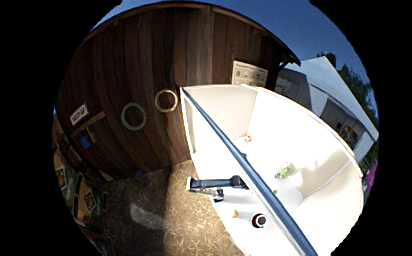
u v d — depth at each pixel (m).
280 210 0.083
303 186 0.637
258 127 1.186
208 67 1.028
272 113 0.919
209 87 0.724
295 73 1.755
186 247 0.677
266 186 0.112
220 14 0.484
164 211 1.118
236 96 0.904
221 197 0.614
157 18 0.281
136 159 1.309
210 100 0.809
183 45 0.701
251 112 1.168
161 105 1.068
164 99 1.041
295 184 0.746
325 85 1.017
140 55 0.534
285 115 0.772
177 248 0.629
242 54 1.043
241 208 0.651
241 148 1.229
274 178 0.869
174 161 1.827
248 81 1.399
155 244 0.569
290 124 0.743
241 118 1.151
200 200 1.382
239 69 1.186
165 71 0.827
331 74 1.031
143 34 0.363
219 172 0.946
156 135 1.275
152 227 0.816
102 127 0.664
